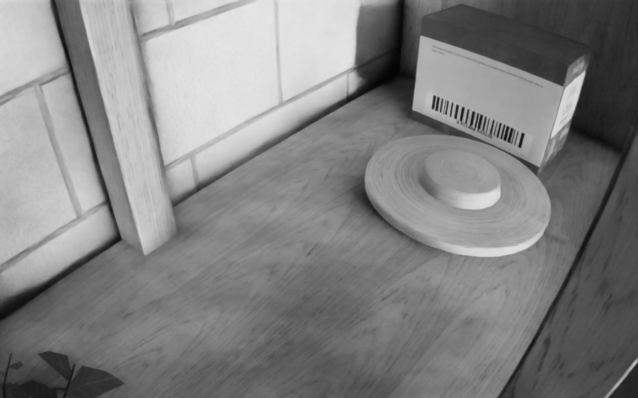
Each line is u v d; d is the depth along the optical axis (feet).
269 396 1.654
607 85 2.382
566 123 2.351
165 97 2.151
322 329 1.828
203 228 2.294
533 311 1.767
